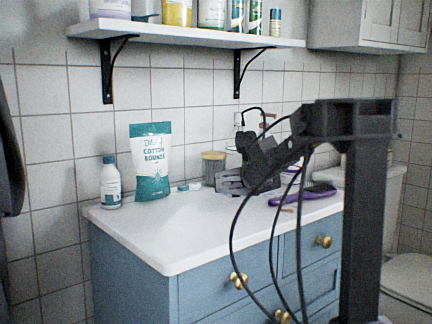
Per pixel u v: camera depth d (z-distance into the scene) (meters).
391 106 0.404
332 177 1.431
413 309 1.294
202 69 1.098
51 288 0.922
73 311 0.970
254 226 0.793
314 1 1.332
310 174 1.540
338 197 0.991
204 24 0.937
